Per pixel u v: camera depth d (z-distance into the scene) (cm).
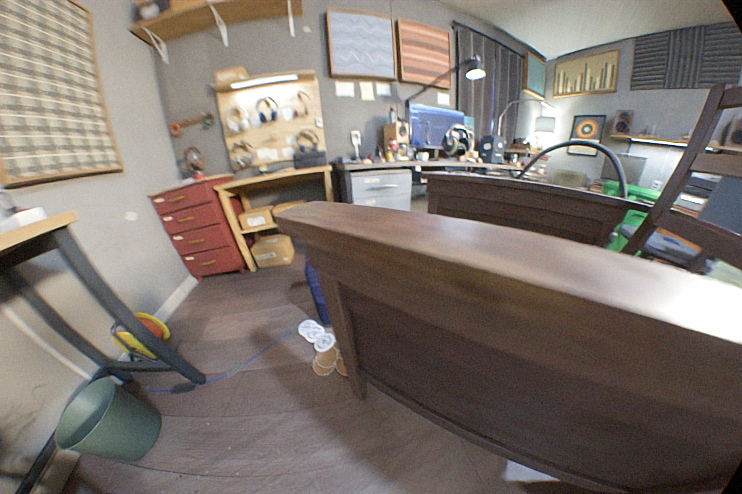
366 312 19.3
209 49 71.7
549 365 7.3
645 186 69.6
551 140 159.5
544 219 39.8
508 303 6.4
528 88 132.9
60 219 13.9
